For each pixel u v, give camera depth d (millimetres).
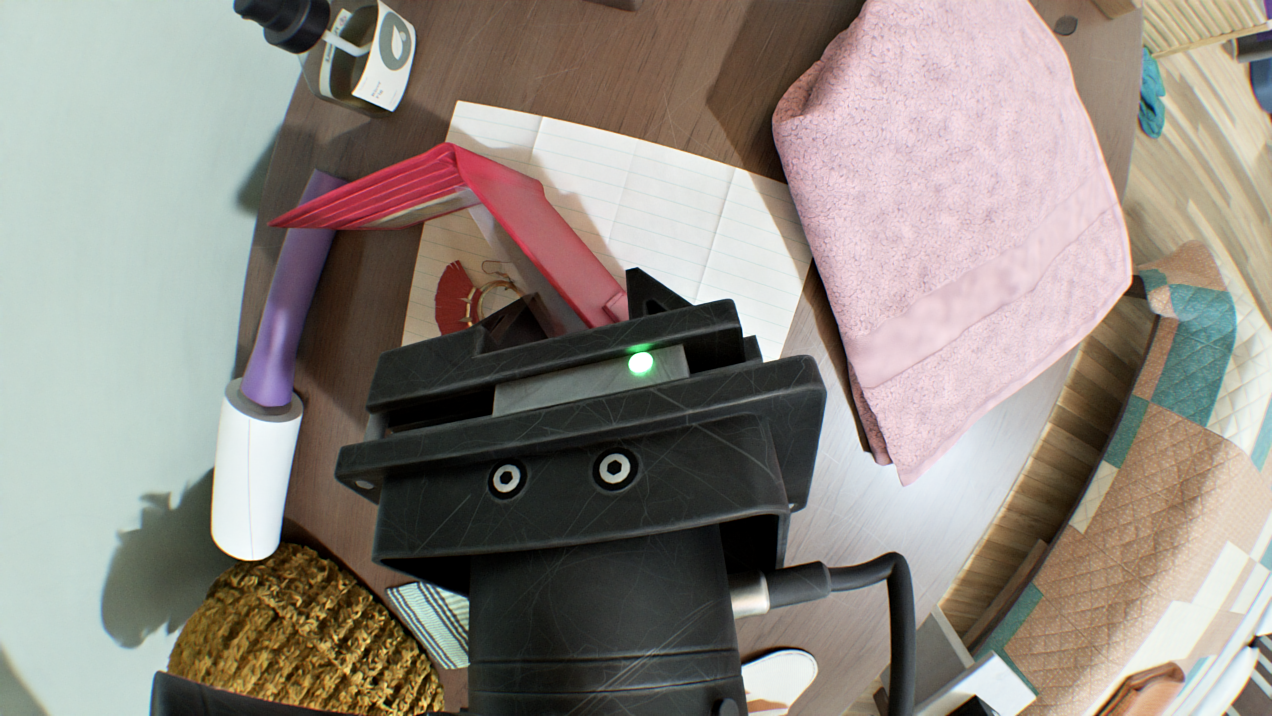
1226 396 535
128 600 165
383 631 245
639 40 189
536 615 71
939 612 534
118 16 81
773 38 185
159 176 151
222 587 195
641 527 74
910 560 236
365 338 224
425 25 189
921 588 240
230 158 197
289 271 189
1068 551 866
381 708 206
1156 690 544
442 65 194
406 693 226
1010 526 1157
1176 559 554
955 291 187
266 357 195
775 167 198
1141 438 759
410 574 93
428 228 210
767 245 205
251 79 185
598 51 191
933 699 358
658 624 72
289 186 209
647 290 139
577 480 82
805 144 158
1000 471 222
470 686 72
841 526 232
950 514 229
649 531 74
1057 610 813
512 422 88
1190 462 599
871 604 243
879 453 211
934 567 236
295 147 204
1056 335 201
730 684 73
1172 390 696
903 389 196
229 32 152
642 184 202
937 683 399
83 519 131
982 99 145
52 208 89
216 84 162
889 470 224
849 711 1337
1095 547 786
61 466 115
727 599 87
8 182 58
